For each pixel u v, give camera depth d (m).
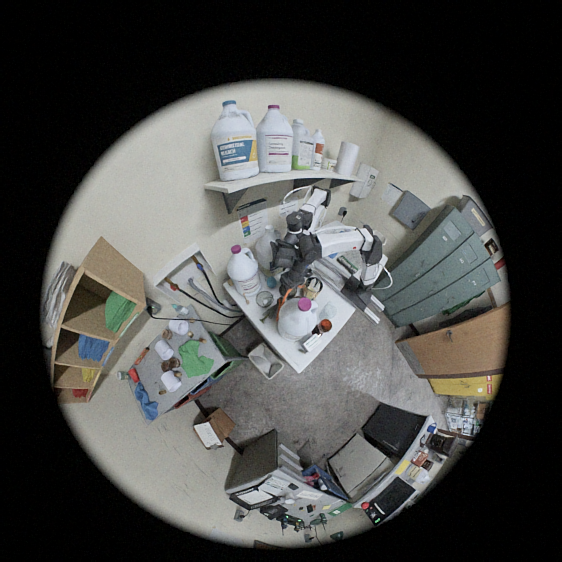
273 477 0.437
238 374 1.432
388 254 1.350
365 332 1.609
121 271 0.225
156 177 0.153
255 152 0.198
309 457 0.990
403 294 1.184
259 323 0.645
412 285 0.999
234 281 0.562
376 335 1.587
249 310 0.670
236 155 0.182
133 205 0.164
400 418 0.714
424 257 0.690
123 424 0.261
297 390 1.364
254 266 0.529
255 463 0.672
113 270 0.183
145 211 0.218
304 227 0.445
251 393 1.350
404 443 0.422
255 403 1.305
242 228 0.640
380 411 1.062
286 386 1.385
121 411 0.316
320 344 0.606
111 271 0.173
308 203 0.410
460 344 0.442
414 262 0.832
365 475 0.406
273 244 0.441
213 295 0.921
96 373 0.177
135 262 0.317
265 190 0.503
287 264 0.398
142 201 0.181
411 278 0.968
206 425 0.813
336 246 0.321
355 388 1.335
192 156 0.171
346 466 0.659
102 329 0.198
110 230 0.145
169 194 0.241
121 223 0.169
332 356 1.505
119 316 0.248
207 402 1.277
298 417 1.235
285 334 0.511
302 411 1.263
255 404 1.300
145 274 0.395
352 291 0.664
